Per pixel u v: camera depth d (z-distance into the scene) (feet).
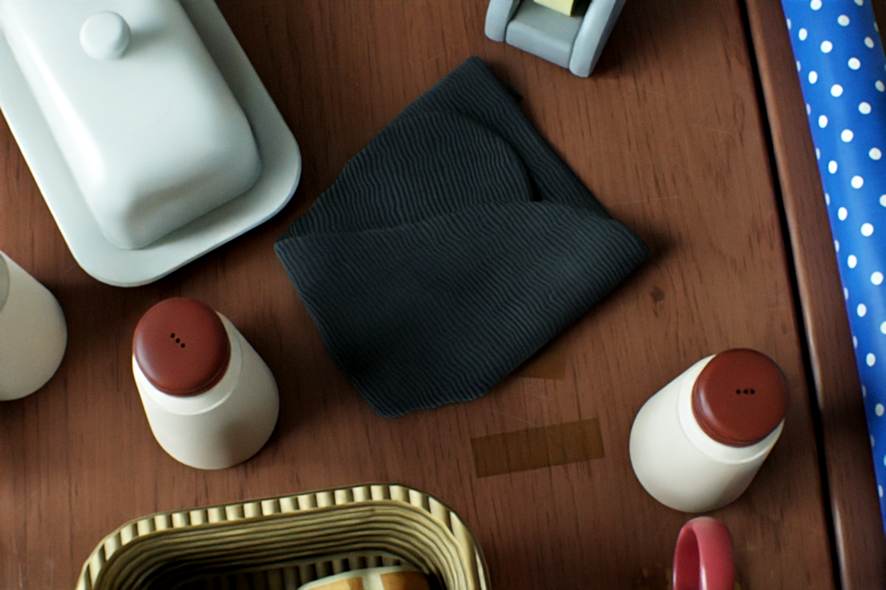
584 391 2.243
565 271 2.250
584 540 2.175
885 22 2.457
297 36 2.409
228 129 2.157
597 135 2.369
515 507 2.187
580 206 2.320
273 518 1.949
